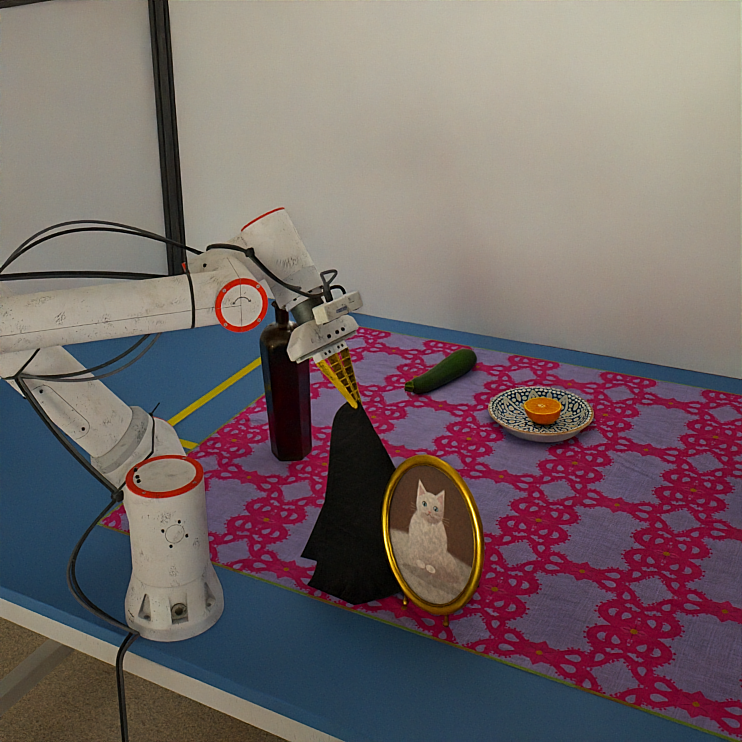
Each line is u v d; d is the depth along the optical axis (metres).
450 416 2.175
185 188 2.993
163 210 2.996
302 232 2.802
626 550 1.706
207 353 2.557
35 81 2.571
